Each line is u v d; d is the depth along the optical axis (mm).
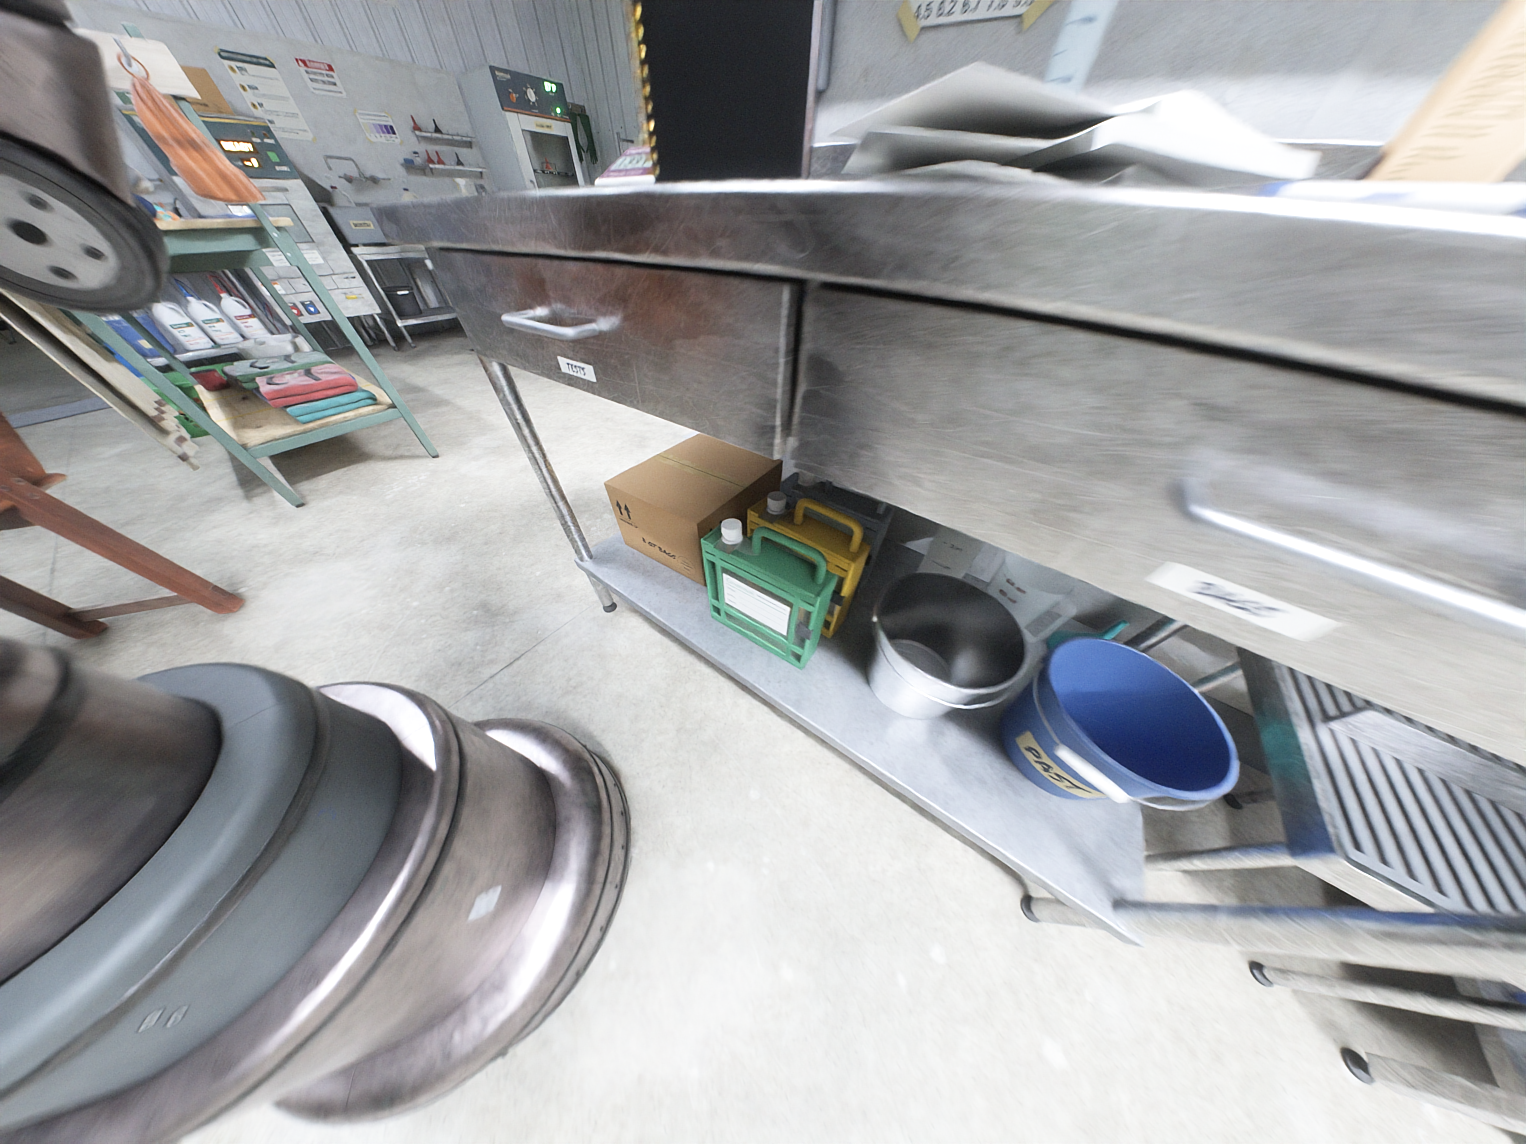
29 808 158
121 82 747
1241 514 153
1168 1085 492
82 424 1939
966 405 194
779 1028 528
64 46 178
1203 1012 544
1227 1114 473
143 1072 200
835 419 246
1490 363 93
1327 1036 524
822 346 220
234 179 898
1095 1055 513
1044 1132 464
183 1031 203
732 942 595
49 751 166
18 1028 148
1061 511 197
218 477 1549
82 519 763
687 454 917
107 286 228
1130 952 595
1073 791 525
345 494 1473
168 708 226
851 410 235
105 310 234
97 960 165
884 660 589
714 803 743
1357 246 95
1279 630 168
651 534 845
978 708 677
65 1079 166
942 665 738
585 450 1792
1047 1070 503
